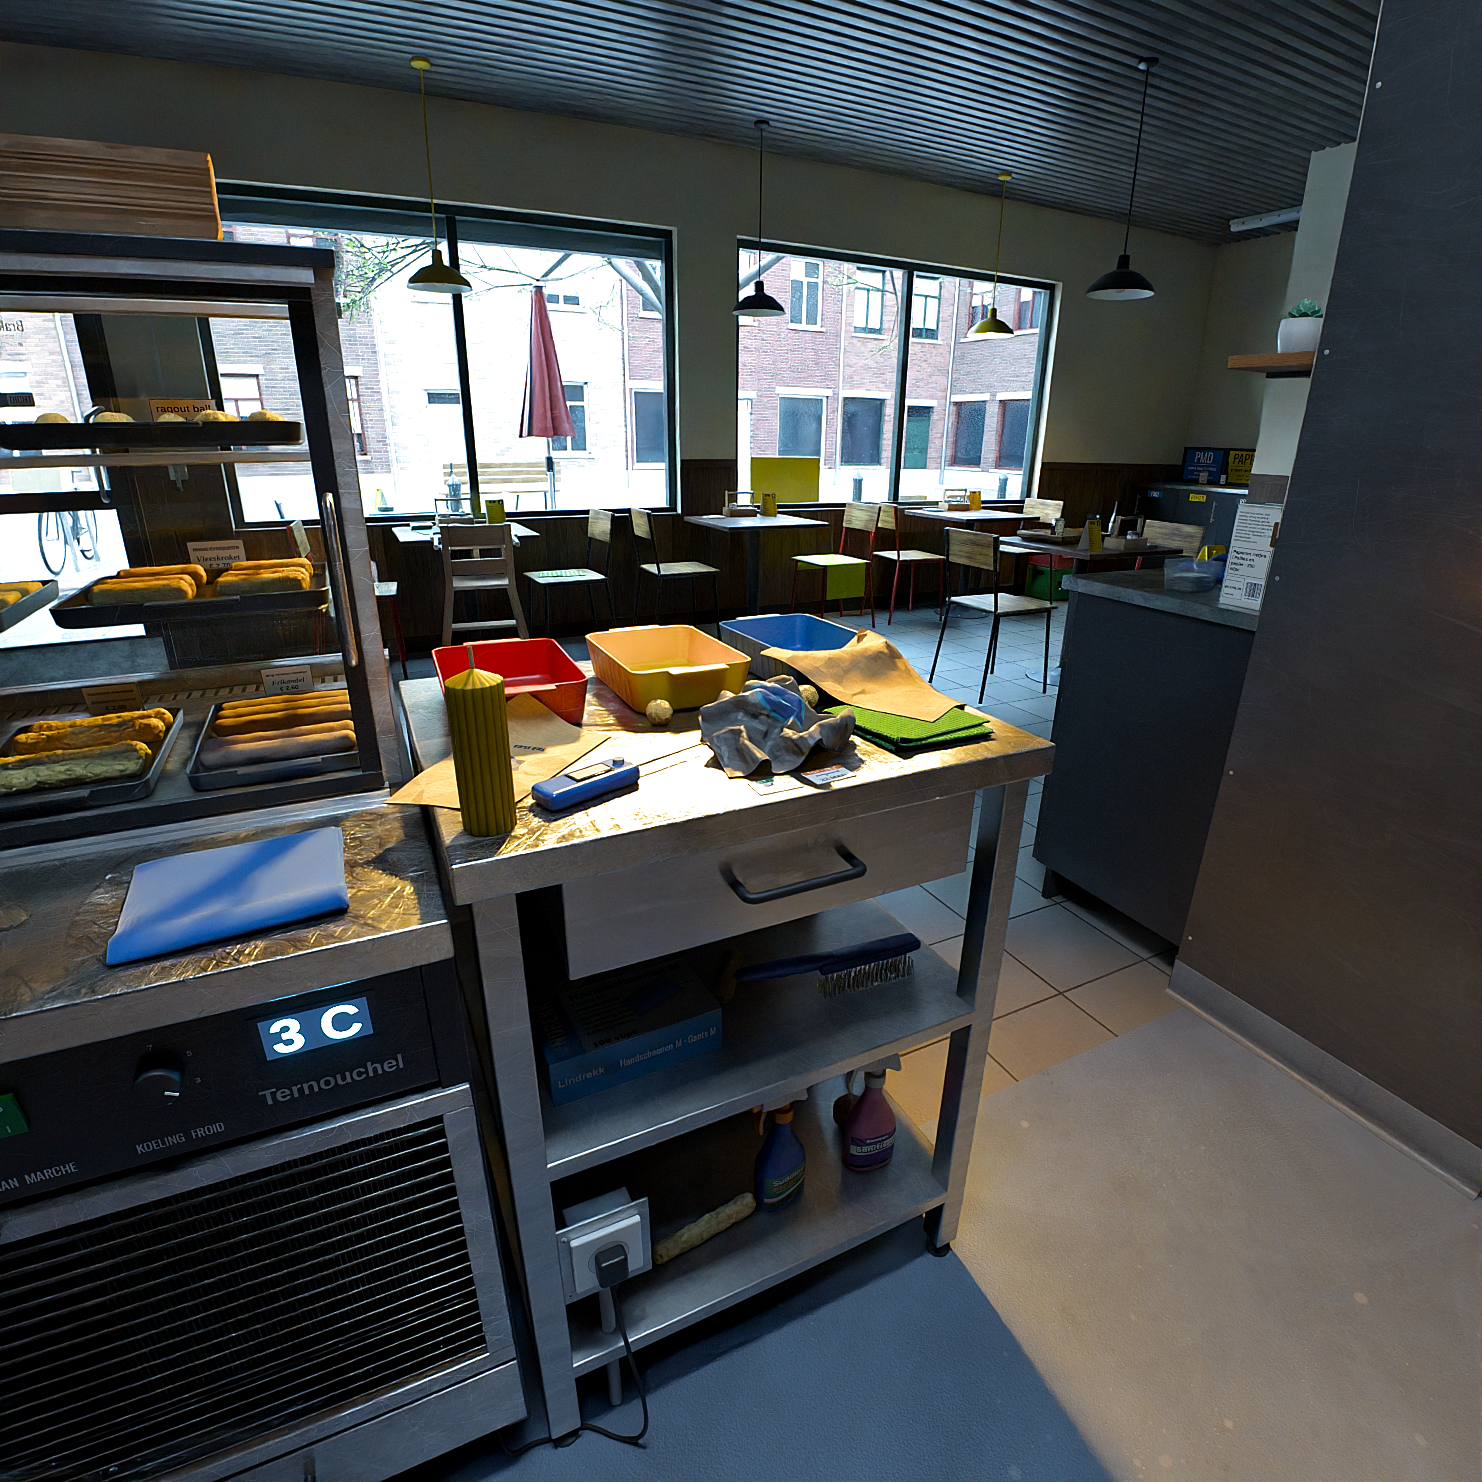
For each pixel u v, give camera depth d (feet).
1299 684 5.047
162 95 11.480
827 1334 3.796
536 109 13.655
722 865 2.686
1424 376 4.170
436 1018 2.373
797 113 13.761
